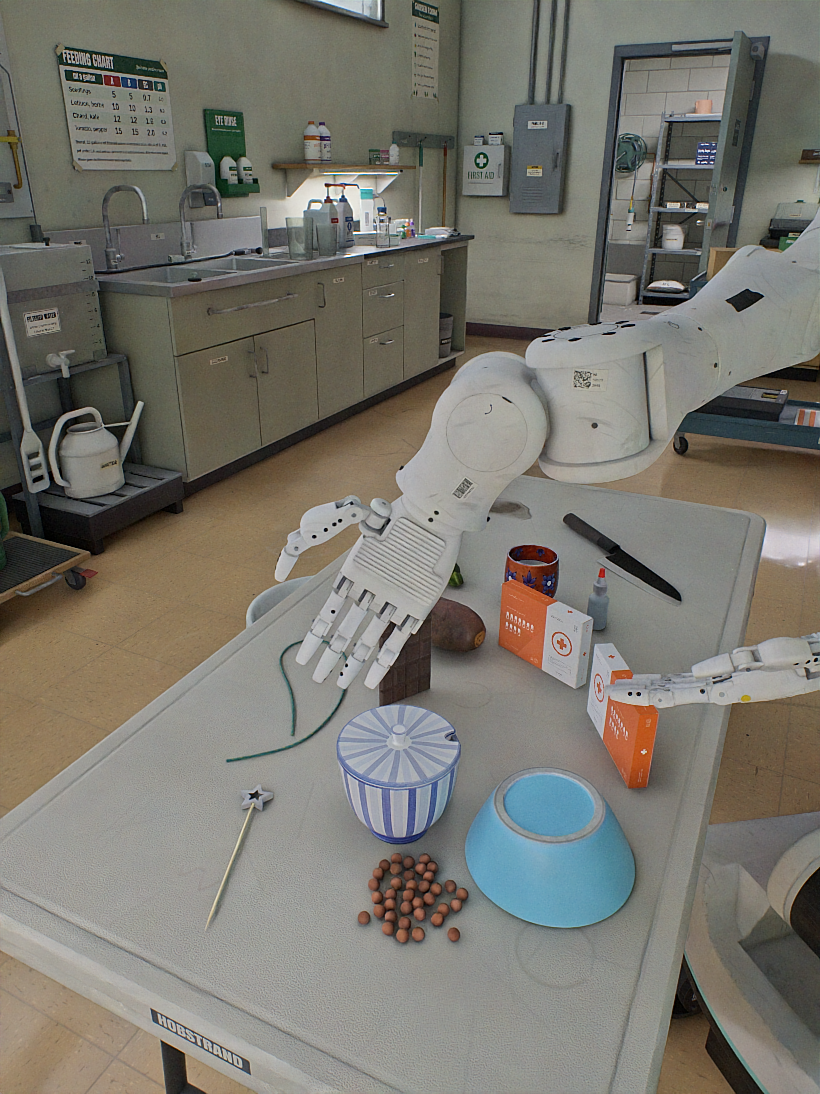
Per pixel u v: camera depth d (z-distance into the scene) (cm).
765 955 113.0
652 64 814.1
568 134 607.7
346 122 502.0
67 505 297.6
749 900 114.7
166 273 362.3
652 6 553.7
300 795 79.4
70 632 248.5
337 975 61.7
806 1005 106.3
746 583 120.6
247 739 87.2
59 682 224.3
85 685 223.0
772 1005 103.9
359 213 535.9
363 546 62.1
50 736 202.9
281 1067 55.5
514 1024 58.2
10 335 269.7
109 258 345.4
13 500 306.6
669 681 65.9
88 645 241.8
